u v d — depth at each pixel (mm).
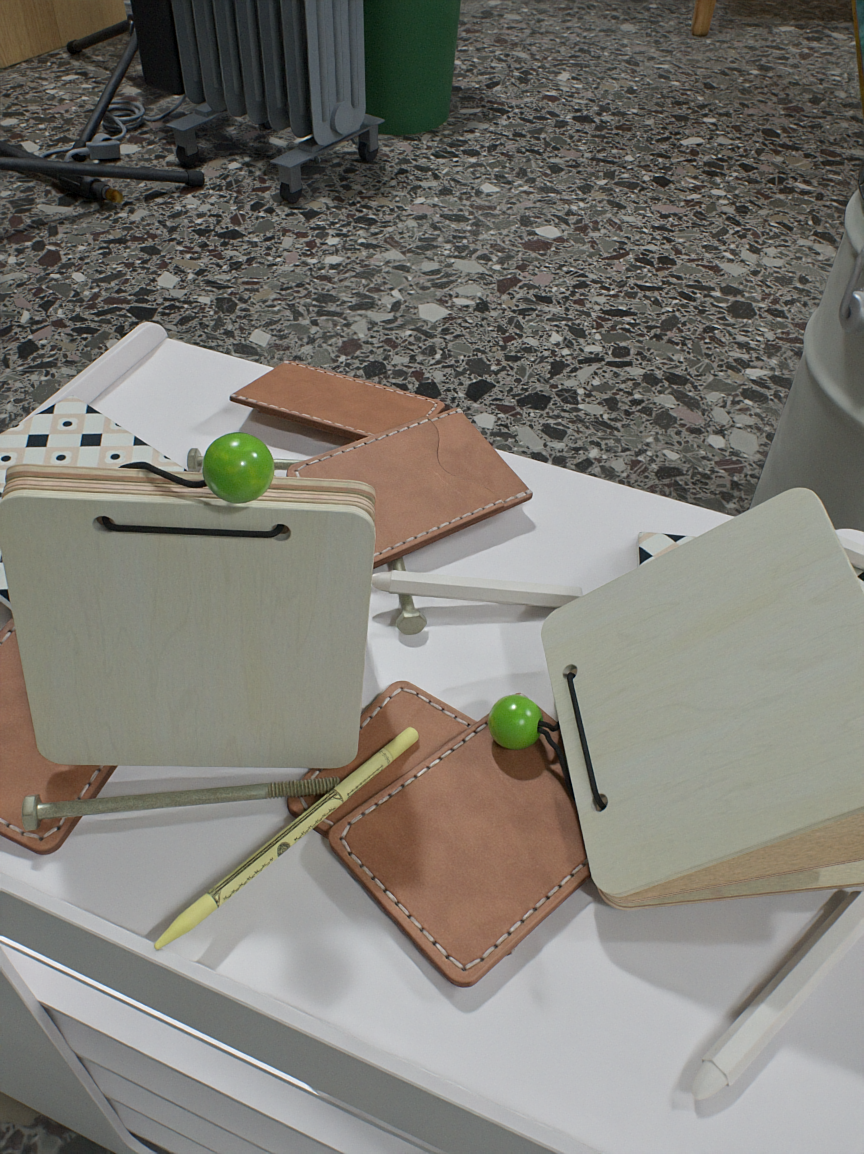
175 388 522
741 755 298
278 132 1740
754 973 310
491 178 1632
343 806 343
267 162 1651
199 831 340
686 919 322
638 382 1229
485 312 1335
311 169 1637
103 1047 465
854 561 422
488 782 347
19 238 1443
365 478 449
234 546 293
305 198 1561
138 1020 415
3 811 334
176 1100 450
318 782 343
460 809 339
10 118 1750
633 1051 293
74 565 293
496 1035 295
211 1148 492
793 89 1962
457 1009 300
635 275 1418
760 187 1637
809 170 1691
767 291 1396
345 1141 385
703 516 462
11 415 1145
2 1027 469
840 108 1897
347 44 1469
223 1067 403
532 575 431
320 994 302
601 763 327
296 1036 285
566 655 357
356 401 508
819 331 825
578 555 441
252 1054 318
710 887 307
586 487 474
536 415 1174
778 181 1656
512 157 1694
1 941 375
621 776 321
